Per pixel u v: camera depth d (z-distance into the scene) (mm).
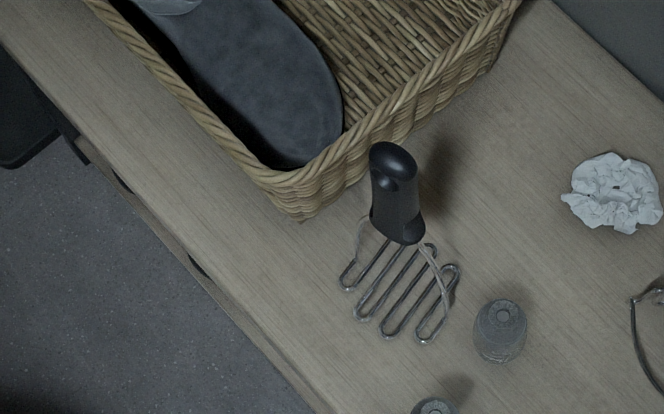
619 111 1028
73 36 1079
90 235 1513
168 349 1462
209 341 1462
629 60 1042
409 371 970
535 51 1049
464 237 1001
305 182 891
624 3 983
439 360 971
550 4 1062
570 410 953
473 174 1018
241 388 1443
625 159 1014
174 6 990
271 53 987
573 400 955
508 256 994
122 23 935
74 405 1448
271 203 1020
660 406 950
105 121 1052
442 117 1035
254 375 1446
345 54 1050
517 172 1016
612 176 1001
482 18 1019
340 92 1022
